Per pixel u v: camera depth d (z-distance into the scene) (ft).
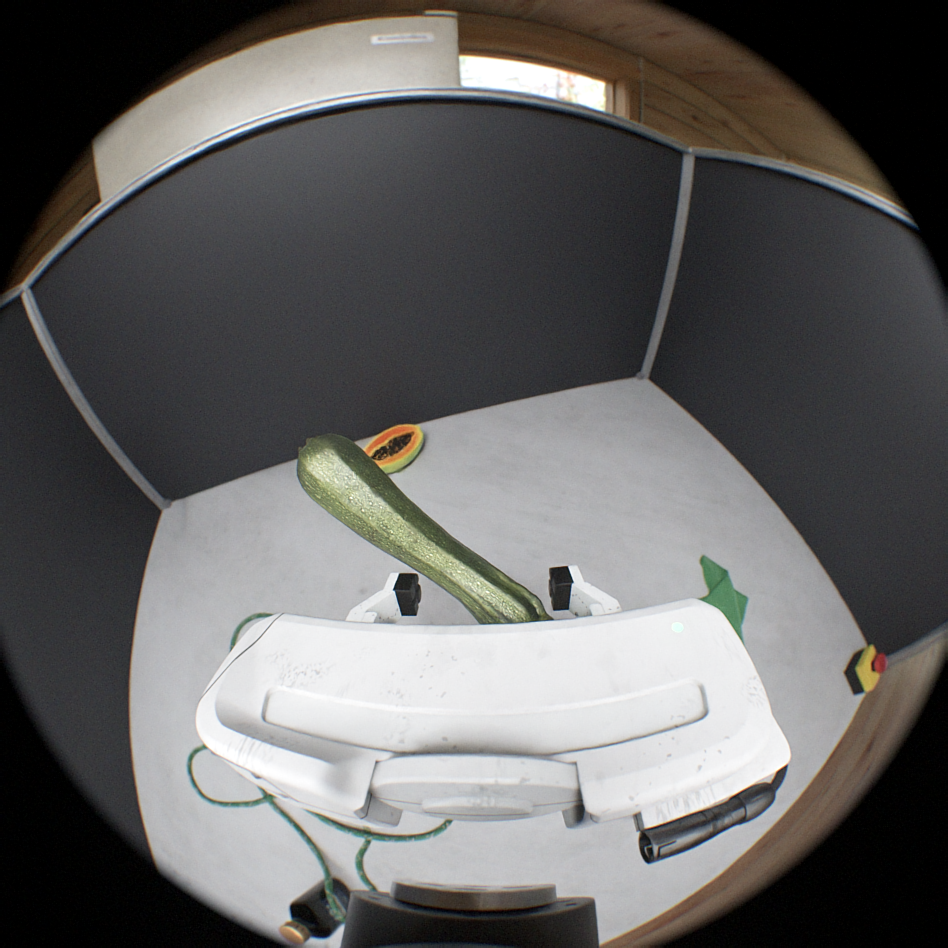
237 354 1.502
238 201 0.909
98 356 0.963
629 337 2.432
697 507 1.754
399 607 0.488
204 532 1.760
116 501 1.351
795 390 1.346
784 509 1.618
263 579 1.544
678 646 0.275
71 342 0.767
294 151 0.844
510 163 1.220
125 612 1.154
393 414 2.265
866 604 0.866
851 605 0.995
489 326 2.005
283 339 1.574
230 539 1.726
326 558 1.648
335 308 1.575
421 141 1.021
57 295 0.520
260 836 0.563
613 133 1.104
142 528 1.592
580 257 1.785
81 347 0.841
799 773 0.508
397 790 0.171
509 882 0.533
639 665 0.267
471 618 1.415
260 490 2.016
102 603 0.970
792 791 0.453
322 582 1.547
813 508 1.358
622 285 2.027
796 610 1.157
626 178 1.369
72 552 0.829
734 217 1.218
